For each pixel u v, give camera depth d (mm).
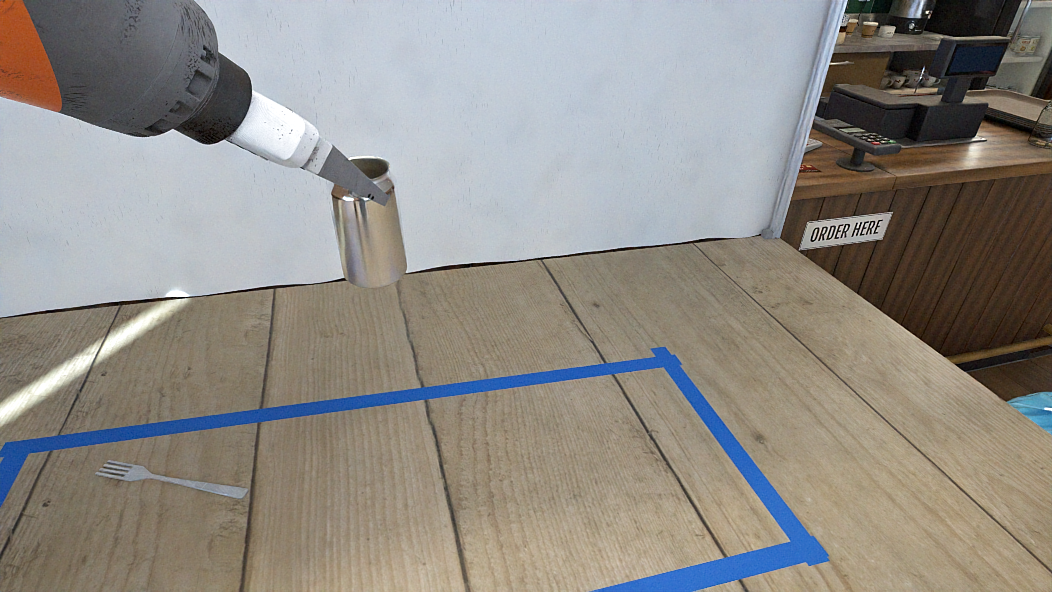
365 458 812
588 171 1223
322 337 1035
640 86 1159
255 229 1102
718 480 799
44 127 934
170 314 1077
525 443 844
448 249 1236
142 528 712
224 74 410
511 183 1187
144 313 1077
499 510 749
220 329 1045
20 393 896
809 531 737
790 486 795
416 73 1039
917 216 1836
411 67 1031
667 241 1365
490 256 1266
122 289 1096
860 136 1659
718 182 1326
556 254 1302
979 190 1856
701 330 1087
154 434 836
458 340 1039
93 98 342
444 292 1167
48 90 325
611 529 731
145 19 337
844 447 857
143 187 1012
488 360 996
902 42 3639
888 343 1071
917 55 4120
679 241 1374
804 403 932
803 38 1194
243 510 737
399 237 610
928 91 3860
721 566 694
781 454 842
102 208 1015
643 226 1328
